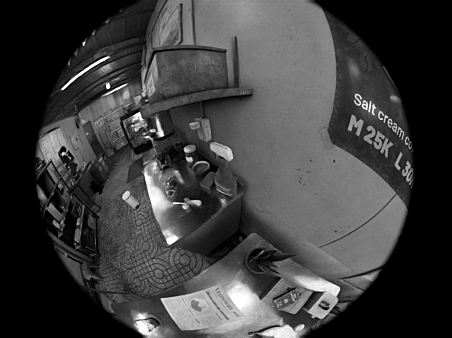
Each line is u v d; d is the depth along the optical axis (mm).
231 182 424
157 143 764
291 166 284
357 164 115
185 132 869
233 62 227
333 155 166
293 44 92
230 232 853
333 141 154
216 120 460
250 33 127
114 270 413
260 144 342
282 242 506
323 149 184
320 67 91
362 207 107
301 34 58
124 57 823
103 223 934
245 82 253
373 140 62
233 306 156
